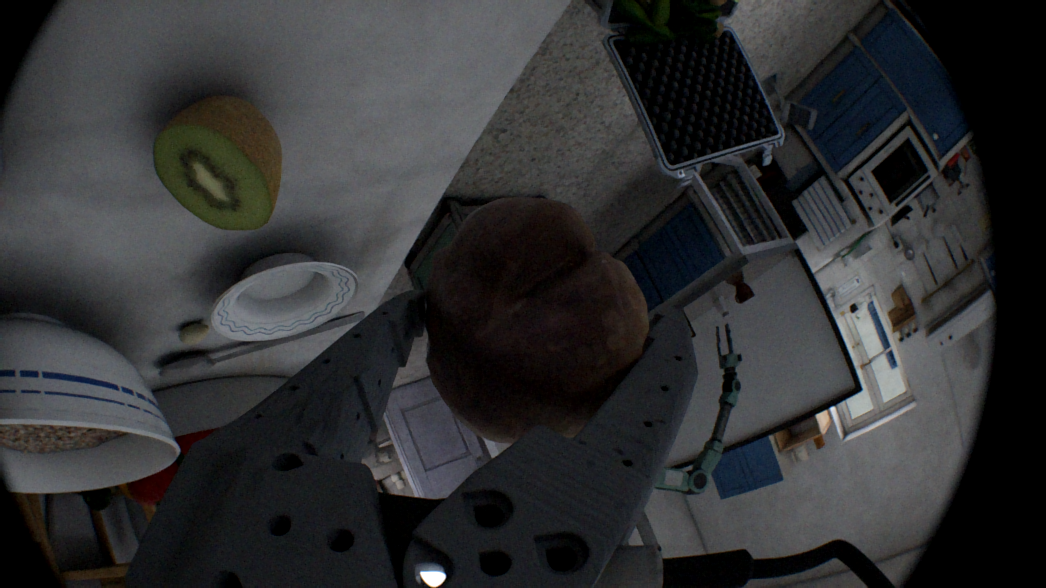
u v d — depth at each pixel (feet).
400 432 14.231
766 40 5.076
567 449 0.192
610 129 6.059
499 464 0.180
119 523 3.168
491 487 0.167
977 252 4.823
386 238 1.051
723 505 11.175
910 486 6.273
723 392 6.737
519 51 0.678
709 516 11.592
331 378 0.294
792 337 6.848
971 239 4.933
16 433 0.611
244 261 0.881
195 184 0.507
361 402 0.310
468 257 0.353
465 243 0.359
